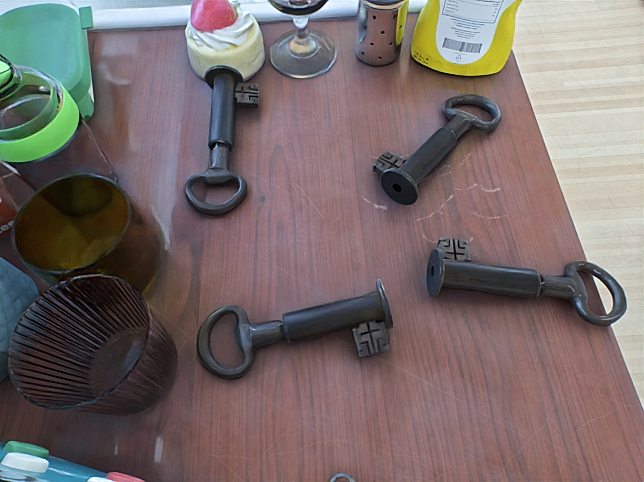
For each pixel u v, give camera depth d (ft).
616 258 4.567
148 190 1.421
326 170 1.447
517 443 1.088
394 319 1.224
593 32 5.998
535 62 5.781
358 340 1.143
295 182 1.428
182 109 1.568
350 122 1.534
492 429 1.101
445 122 1.527
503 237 1.331
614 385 1.144
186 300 1.256
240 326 1.173
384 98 1.580
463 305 1.240
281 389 1.147
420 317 1.226
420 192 1.405
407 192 1.322
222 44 1.507
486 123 1.462
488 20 1.427
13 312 1.130
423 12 1.516
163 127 1.533
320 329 1.146
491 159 1.456
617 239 4.660
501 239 1.328
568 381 1.149
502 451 1.080
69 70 1.397
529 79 5.655
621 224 4.736
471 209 1.375
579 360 1.172
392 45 1.582
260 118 1.547
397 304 1.243
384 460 1.074
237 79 1.534
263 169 1.452
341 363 1.173
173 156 1.479
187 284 1.278
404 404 1.128
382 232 1.343
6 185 1.405
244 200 1.400
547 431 1.099
